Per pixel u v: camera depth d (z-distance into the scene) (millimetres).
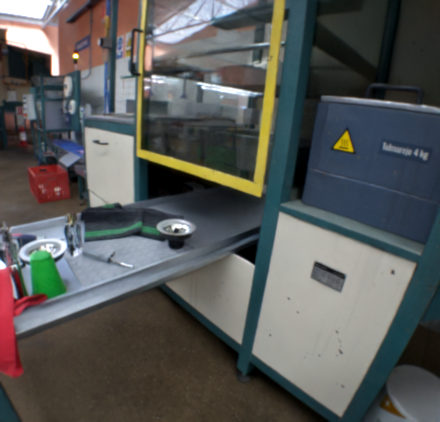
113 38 1696
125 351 1079
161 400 887
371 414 763
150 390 921
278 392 955
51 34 10108
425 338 1232
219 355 1115
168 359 1069
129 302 1383
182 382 971
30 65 5826
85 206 2615
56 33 10232
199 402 896
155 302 1408
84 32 3909
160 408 857
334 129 636
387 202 578
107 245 821
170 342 1160
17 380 856
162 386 944
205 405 887
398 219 567
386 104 541
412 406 647
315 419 849
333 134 640
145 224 985
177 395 914
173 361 1062
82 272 673
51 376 903
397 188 557
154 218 1020
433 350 1153
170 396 907
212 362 1077
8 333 438
